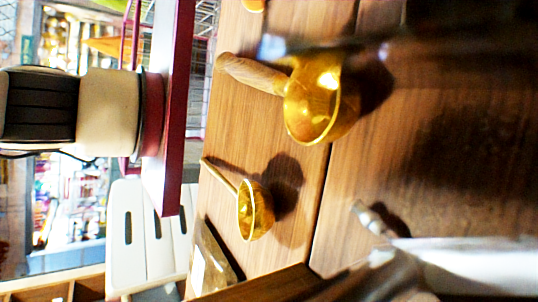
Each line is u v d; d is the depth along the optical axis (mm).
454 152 89
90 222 7694
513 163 74
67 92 361
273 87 155
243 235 175
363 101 123
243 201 193
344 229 127
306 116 143
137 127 382
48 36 6077
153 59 525
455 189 88
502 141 77
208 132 295
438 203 92
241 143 226
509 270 66
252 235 155
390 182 109
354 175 125
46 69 346
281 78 151
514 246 68
